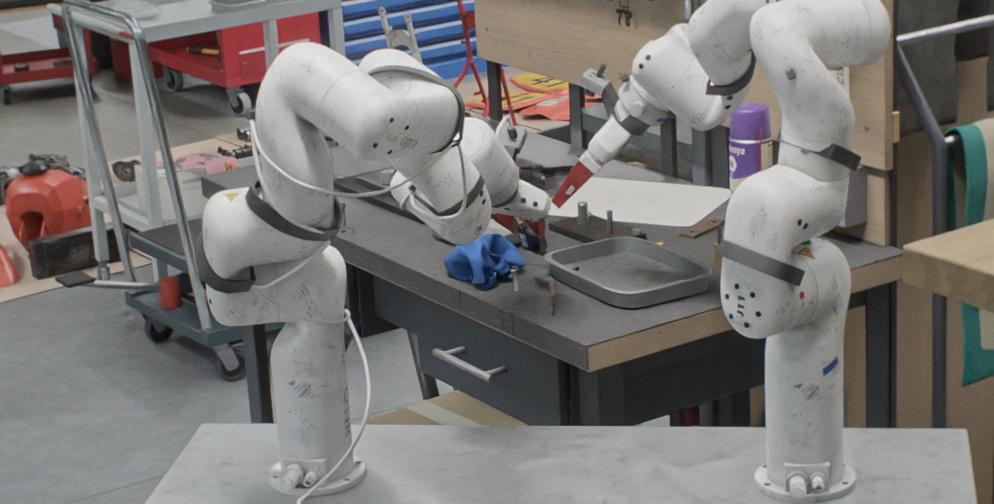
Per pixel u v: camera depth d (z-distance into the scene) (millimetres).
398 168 2746
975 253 1160
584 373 3018
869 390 3300
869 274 3200
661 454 2844
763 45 2536
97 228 6115
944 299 3327
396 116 2506
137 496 4775
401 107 2513
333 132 2523
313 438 2770
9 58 8635
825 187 2557
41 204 6330
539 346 3029
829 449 2679
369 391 2765
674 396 3162
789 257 2532
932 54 3595
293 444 2779
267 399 3993
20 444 5098
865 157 3242
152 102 5114
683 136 3734
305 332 2729
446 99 2584
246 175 3838
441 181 2749
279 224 2614
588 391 3020
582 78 3022
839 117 2534
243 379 5424
